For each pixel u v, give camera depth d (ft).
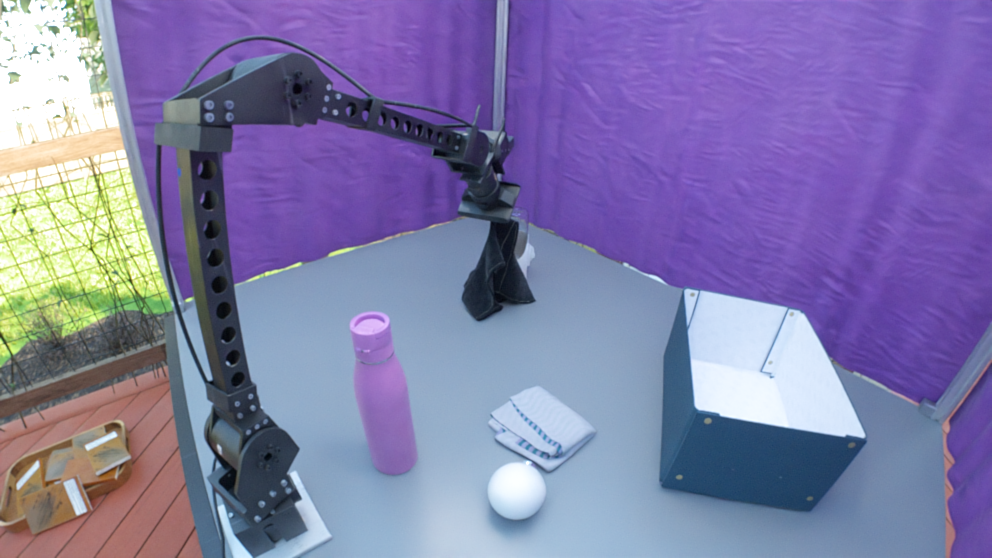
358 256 4.020
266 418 1.318
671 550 1.542
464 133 2.253
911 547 1.361
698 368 2.665
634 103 3.448
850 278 2.479
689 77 3.001
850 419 1.523
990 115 1.545
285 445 1.401
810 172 2.510
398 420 1.727
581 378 2.588
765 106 2.611
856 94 2.098
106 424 4.100
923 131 1.866
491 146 2.486
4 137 18.661
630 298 3.497
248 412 1.302
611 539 1.610
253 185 3.264
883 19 1.815
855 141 2.210
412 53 3.731
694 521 1.663
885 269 2.268
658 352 2.836
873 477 1.751
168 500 3.550
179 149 0.947
